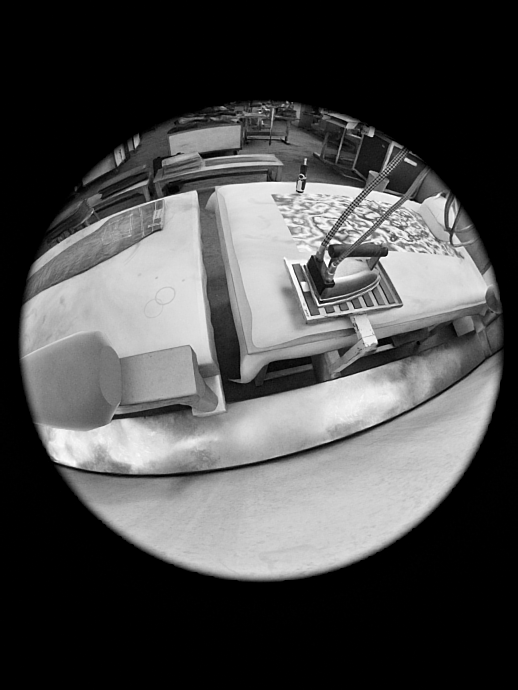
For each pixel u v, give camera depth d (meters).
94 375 0.230
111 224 0.666
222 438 0.698
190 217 0.704
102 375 0.240
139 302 0.555
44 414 0.197
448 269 0.722
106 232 0.662
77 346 0.239
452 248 0.812
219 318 1.497
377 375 0.812
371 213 0.800
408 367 0.832
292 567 0.100
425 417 0.519
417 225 0.829
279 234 0.683
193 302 0.561
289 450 0.693
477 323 0.860
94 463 0.597
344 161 2.976
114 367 0.279
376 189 2.123
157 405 0.318
